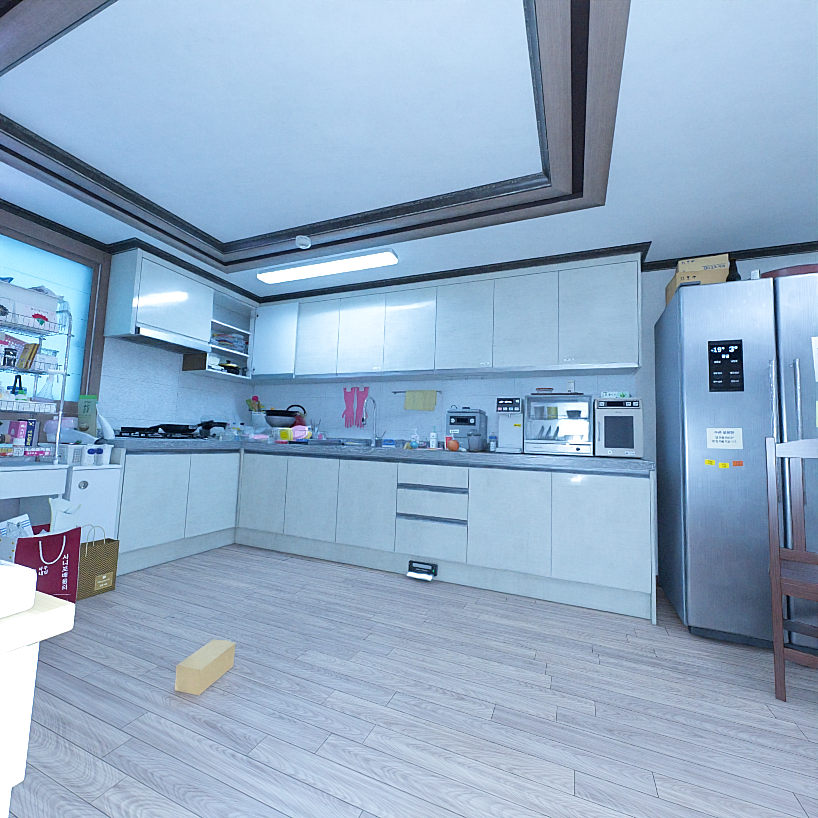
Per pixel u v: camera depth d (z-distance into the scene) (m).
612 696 1.433
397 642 1.760
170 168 2.037
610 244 2.537
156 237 2.640
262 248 2.740
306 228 2.542
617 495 2.156
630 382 2.769
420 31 1.310
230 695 1.361
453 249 2.680
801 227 2.269
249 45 1.379
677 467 2.096
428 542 2.551
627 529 2.122
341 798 0.987
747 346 1.906
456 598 2.282
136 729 1.190
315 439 3.189
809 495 1.767
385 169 1.985
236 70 1.475
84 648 1.619
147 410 3.107
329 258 2.869
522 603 2.245
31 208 2.369
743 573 1.832
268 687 1.412
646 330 2.767
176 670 1.379
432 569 2.550
